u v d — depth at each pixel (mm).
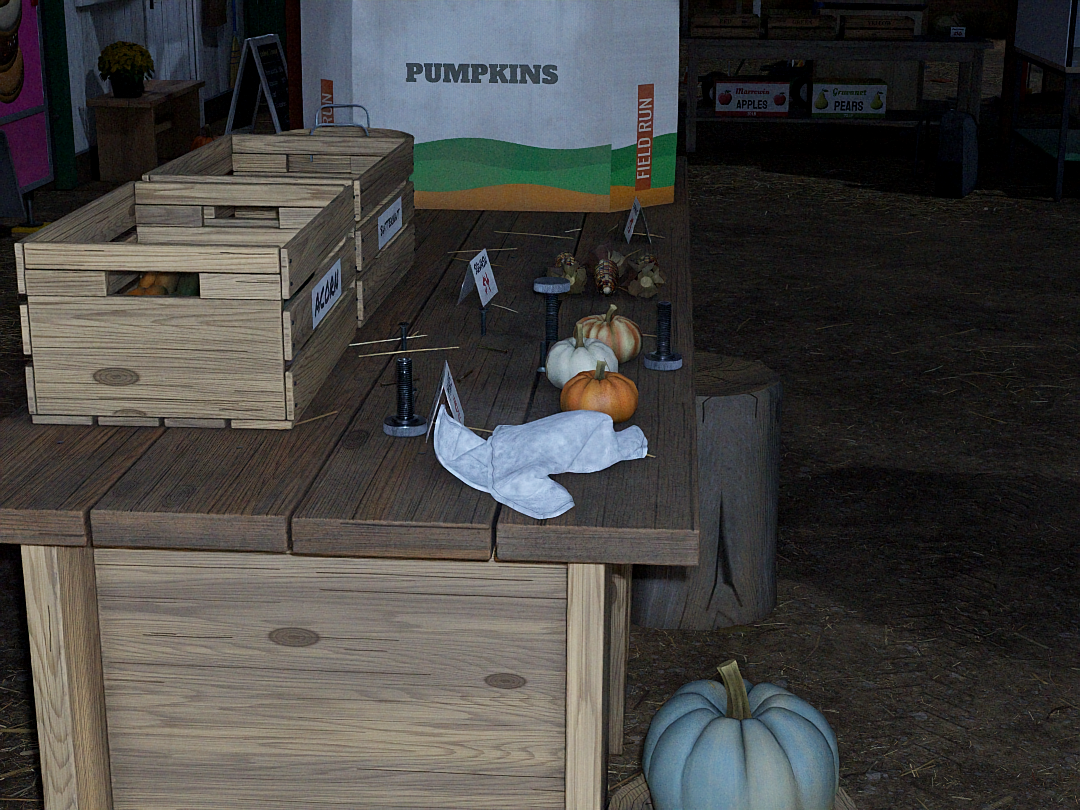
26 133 7269
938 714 3224
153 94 9268
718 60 16609
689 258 2943
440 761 1982
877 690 3314
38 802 2887
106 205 2223
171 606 1949
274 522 1698
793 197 8890
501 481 1760
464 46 3290
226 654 1962
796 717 1912
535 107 3313
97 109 9089
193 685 1977
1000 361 5723
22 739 3103
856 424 5018
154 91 9427
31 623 1846
